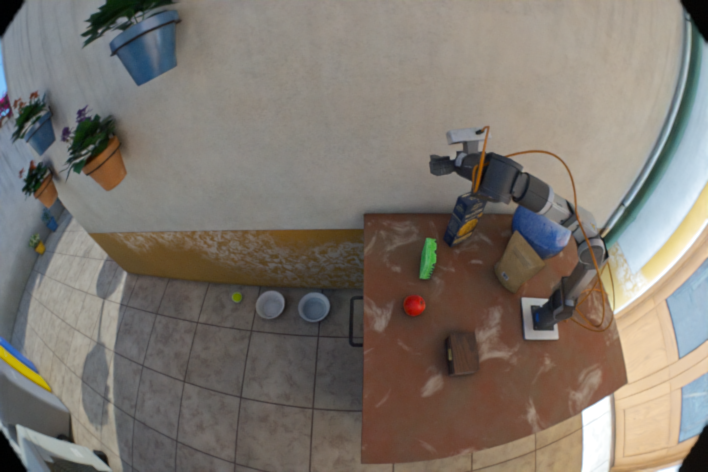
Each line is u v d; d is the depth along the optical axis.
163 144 0.693
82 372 0.940
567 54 0.396
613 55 0.319
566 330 0.590
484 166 0.388
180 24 0.390
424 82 0.562
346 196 0.899
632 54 0.269
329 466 0.840
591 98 0.473
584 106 0.504
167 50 0.357
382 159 0.769
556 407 0.443
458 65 0.512
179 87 0.542
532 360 0.557
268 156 0.763
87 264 1.631
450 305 0.704
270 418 0.998
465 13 0.396
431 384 0.563
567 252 0.780
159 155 0.728
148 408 0.926
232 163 0.781
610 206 0.827
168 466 0.704
